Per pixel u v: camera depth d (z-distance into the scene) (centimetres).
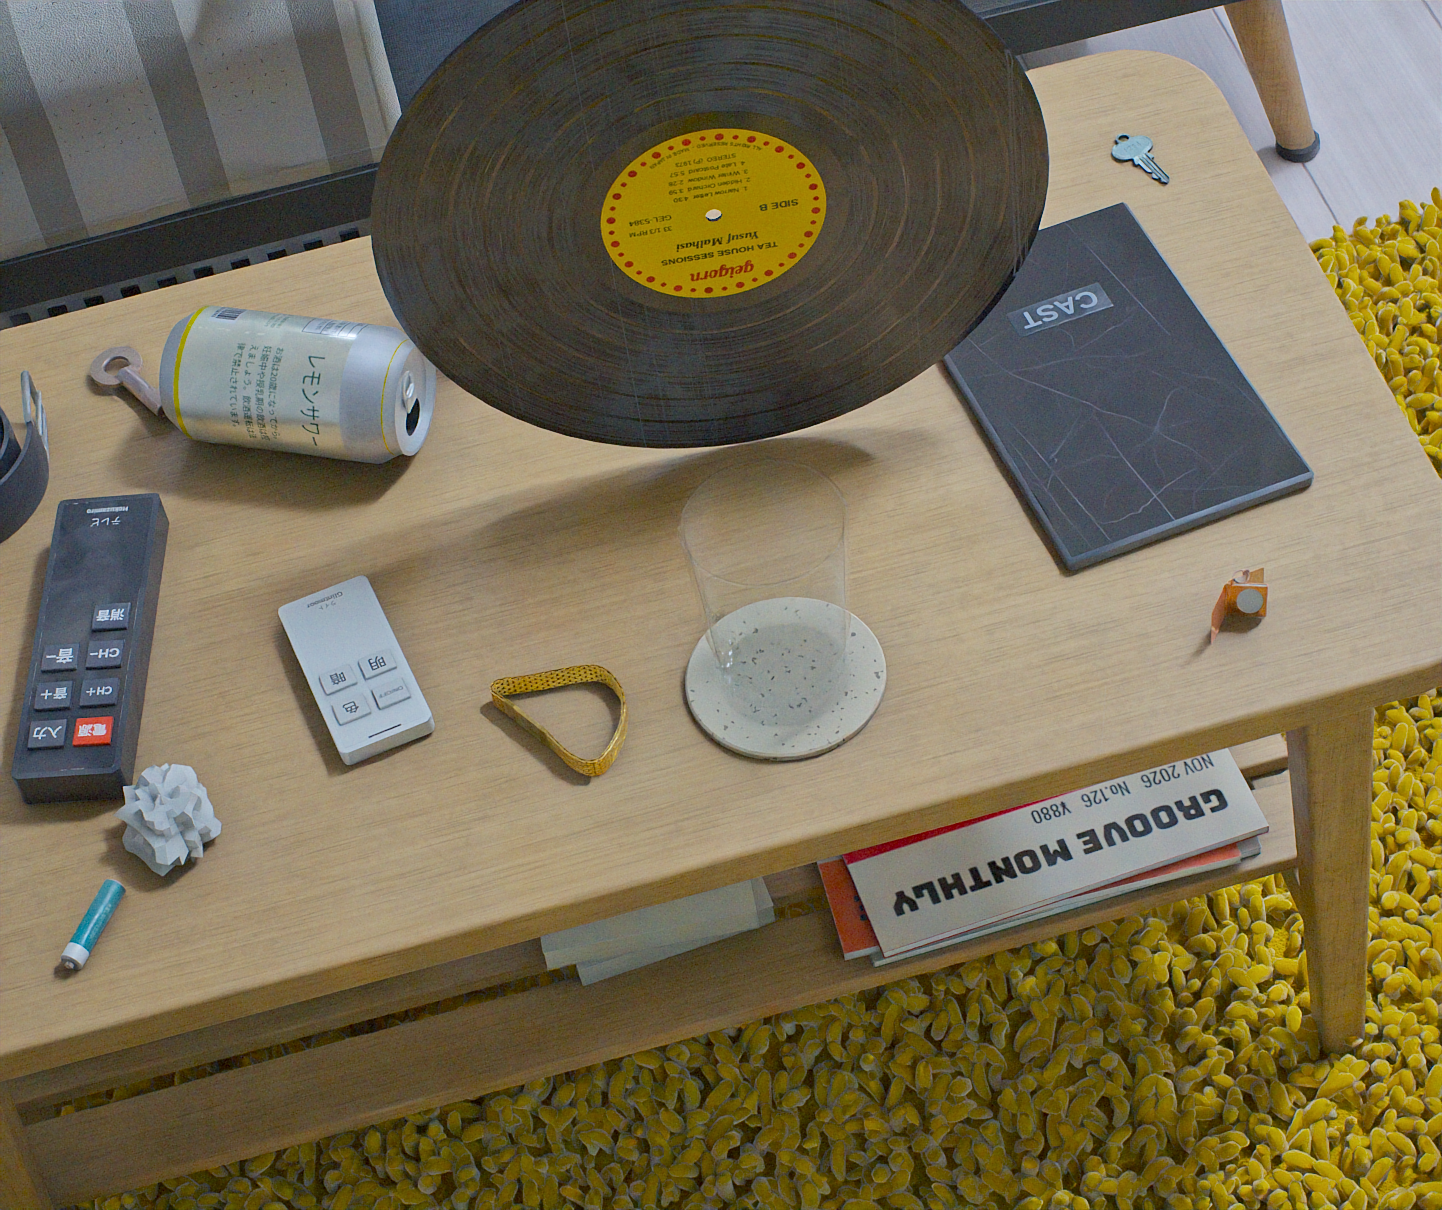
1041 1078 161.5
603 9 121.9
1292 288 146.0
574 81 124.6
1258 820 153.1
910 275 135.9
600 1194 159.7
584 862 128.6
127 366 149.4
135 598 137.7
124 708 133.6
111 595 138.0
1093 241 148.1
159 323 152.4
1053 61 216.4
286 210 186.5
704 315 136.1
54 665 135.4
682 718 133.0
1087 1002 163.7
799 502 140.4
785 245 133.4
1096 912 152.8
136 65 170.4
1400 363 191.7
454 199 128.7
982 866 153.1
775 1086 162.7
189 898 129.5
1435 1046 160.2
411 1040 152.0
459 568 139.9
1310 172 206.5
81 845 131.9
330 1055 151.9
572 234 131.2
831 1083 162.1
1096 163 153.0
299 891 129.2
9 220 176.3
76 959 127.0
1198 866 152.4
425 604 138.7
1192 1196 156.0
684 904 151.9
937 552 137.6
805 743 130.9
